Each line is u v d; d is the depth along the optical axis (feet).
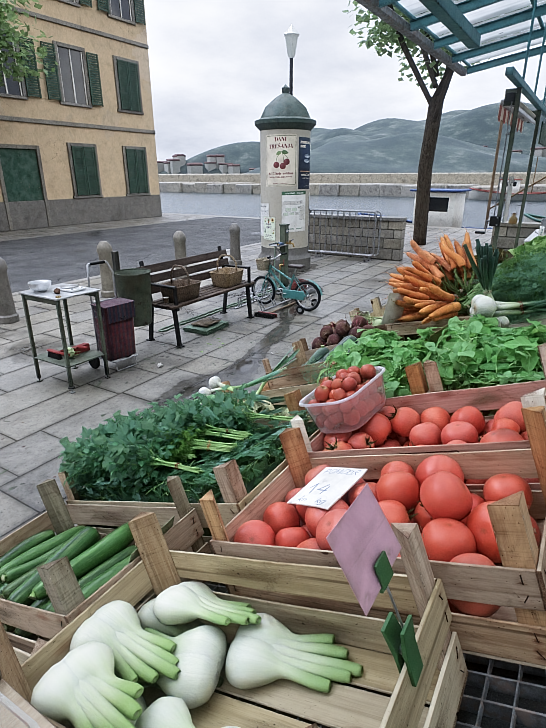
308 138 27.884
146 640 2.232
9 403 12.647
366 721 1.808
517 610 1.802
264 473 3.325
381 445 3.663
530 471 2.551
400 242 32.814
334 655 2.090
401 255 33.463
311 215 35.557
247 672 2.071
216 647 2.158
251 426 3.979
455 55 24.726
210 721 2.025
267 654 2.115
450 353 3.851
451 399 3.718
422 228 40.110
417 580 1.762
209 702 2.123
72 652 2.056
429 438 3.317
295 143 27.335
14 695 1.582
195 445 3.770
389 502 2.513
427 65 37.269
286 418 3.848
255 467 3.223
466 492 2.288
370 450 3.108
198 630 2.235
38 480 9.452
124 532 3.360
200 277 18.846
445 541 2.119
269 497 3.113
